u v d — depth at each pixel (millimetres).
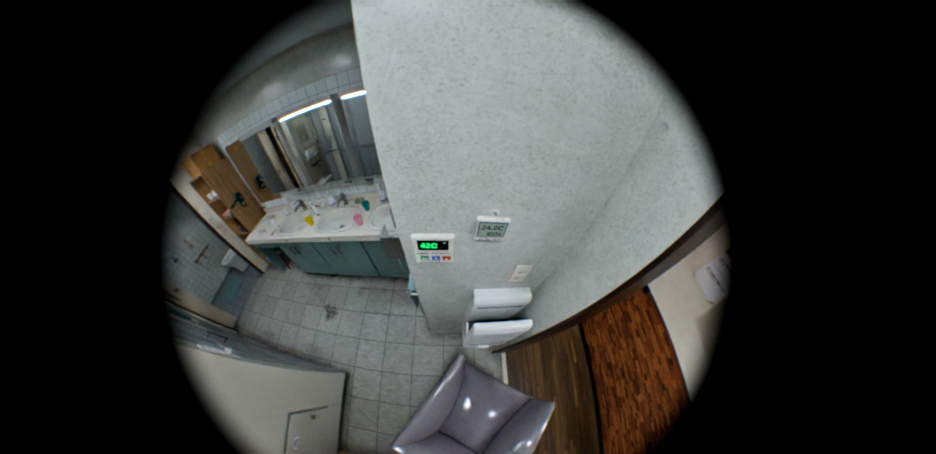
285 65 511
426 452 543
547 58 137
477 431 728
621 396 758
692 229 122
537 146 265
